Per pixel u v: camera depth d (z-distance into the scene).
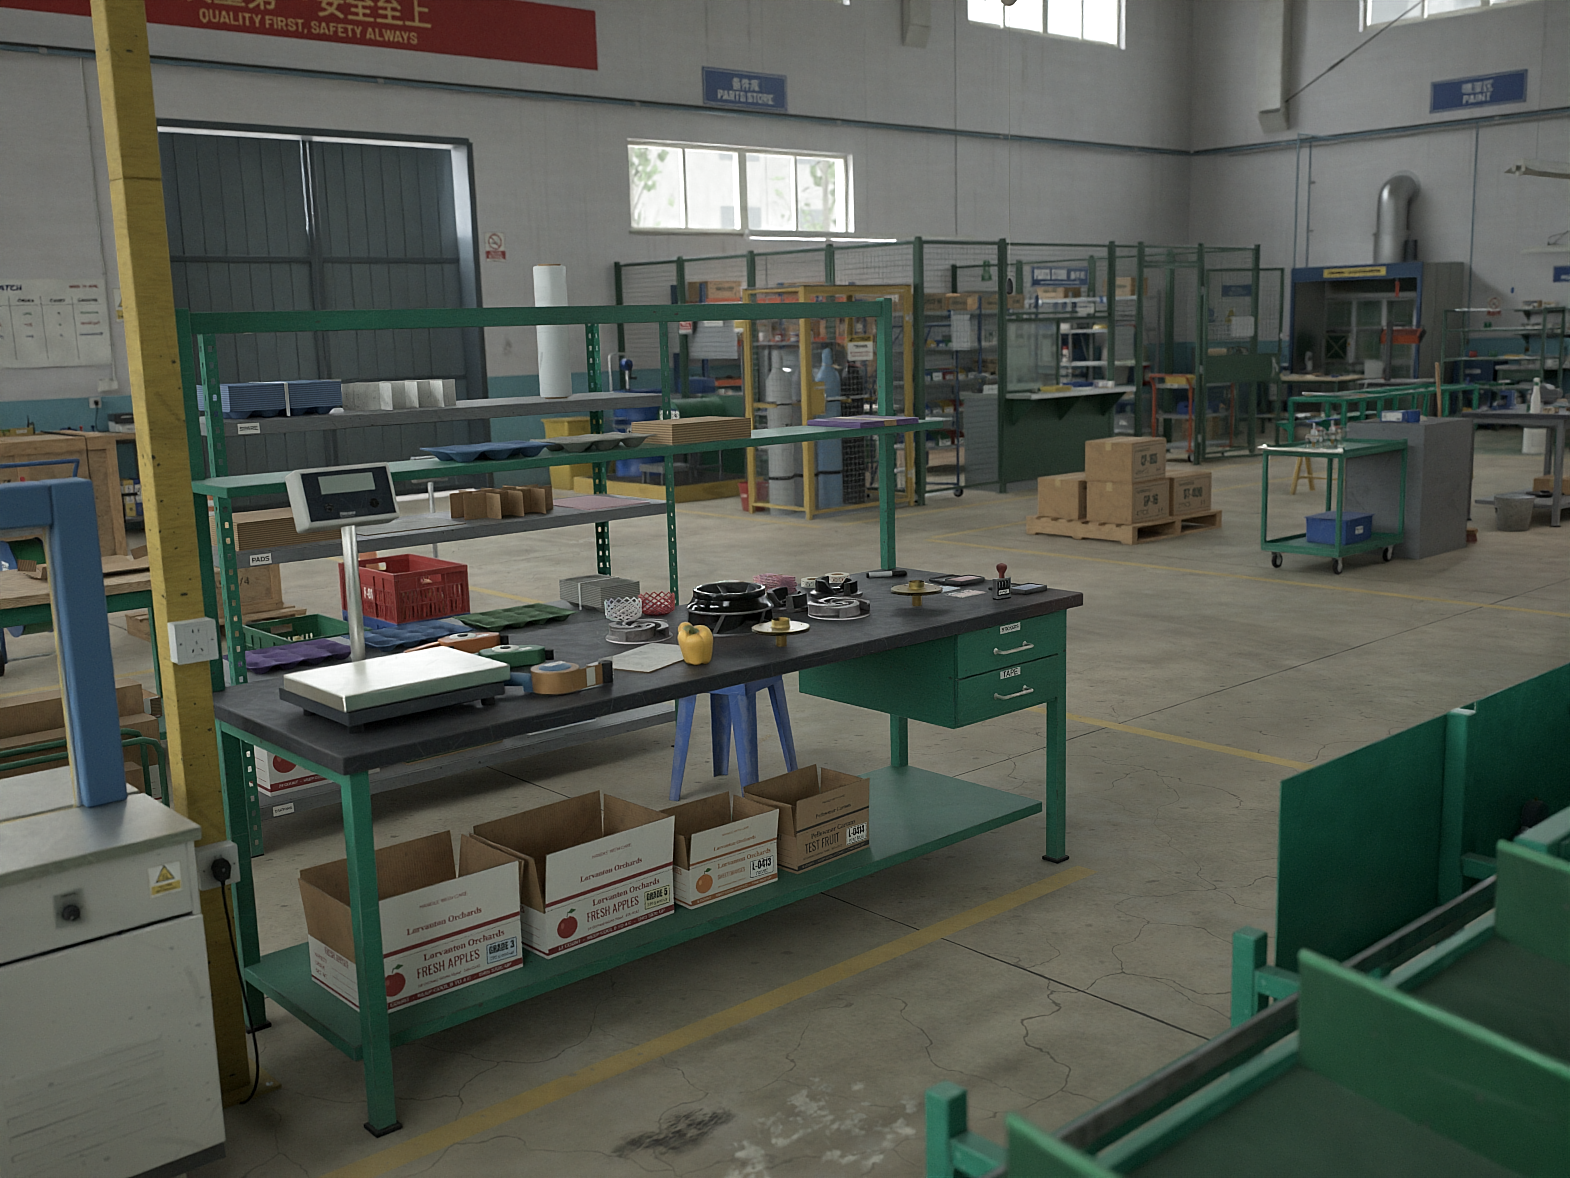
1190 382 17.032
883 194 19.538
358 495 3.447
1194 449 16.768
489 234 15.817
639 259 17.119
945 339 16.712
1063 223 22.009
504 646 3.808
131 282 3.075
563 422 15.835
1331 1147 1.603
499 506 5.540
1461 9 20.620
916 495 14.028
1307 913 2.782
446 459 3.874
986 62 20.538
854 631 4.102
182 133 14.000
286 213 14.736
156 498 3.151
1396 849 2.995
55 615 2.915
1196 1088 2.499
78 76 13.017
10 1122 2.664
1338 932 2.872
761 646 3.945
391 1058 3.221
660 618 4.363
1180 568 10.060
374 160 15.273
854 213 19.238
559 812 4.035
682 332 16.120
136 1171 2.828
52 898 2.689
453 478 16.281
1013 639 4.430
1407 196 21.170
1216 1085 1.672
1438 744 3.066
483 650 3.801
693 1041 3.604
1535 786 3.424
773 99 18.131
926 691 4.383
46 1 12.781
